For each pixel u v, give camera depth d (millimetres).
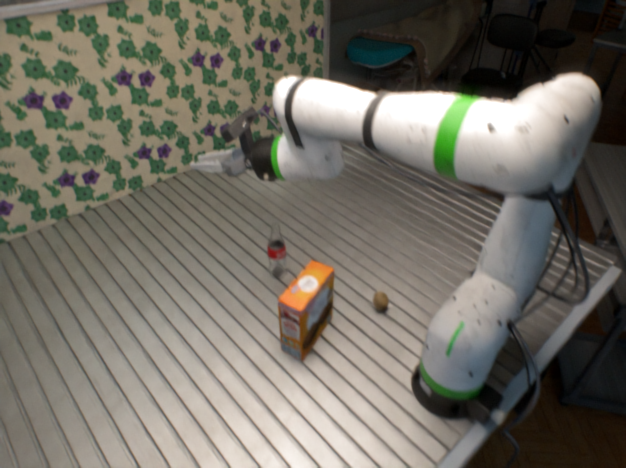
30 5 1134
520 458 1766
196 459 882
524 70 4192
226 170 1014
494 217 1498
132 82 1413
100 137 1427
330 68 3437
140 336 1111
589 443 1814
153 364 1063
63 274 1276
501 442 1815
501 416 903
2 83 1184
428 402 954
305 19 1747
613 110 4304
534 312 1180
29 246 1386
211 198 1571
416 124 666
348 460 883
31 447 898
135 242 1386
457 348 823
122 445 915
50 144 1337
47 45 1212
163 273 1282
